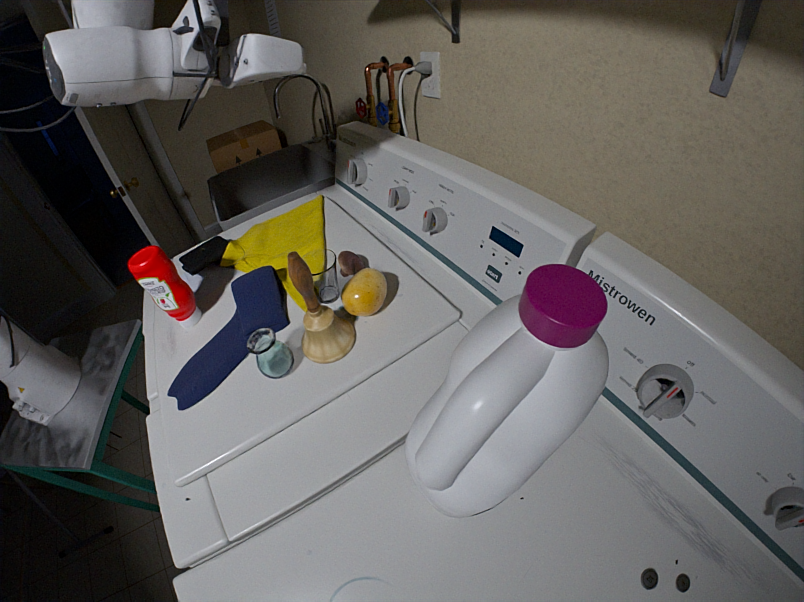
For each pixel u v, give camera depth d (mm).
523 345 137
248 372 392
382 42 682
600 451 310
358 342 422
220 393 368
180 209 1988
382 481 311
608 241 330
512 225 401
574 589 210
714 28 192
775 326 273
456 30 491
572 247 341
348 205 730
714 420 231
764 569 163
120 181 1050
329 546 260
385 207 644
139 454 1096
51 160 4035
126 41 175
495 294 466
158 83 227
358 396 387
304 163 1394
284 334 437
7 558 592
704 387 238
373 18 650
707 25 196
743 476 203
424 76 635
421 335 427
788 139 185
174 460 298
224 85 314
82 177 2388
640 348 296
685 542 215
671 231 374
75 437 372
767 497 179
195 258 531
